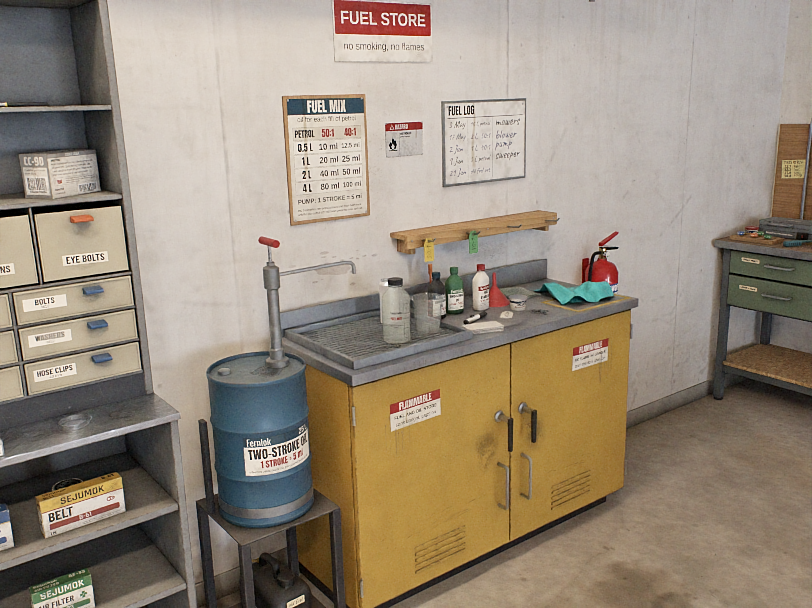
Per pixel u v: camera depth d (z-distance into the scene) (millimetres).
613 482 3231
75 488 2020
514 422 2800
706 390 4444
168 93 2348
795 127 4303
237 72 2464
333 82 2673
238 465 2278
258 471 2275
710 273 4270
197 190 2456
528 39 3167
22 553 1921
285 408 2266
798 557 2929
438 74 2931
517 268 3316
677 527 3141
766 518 3193
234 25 2431
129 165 2319
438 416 2572
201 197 2468
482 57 3042
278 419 2258
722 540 3046
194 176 2442
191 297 2510
